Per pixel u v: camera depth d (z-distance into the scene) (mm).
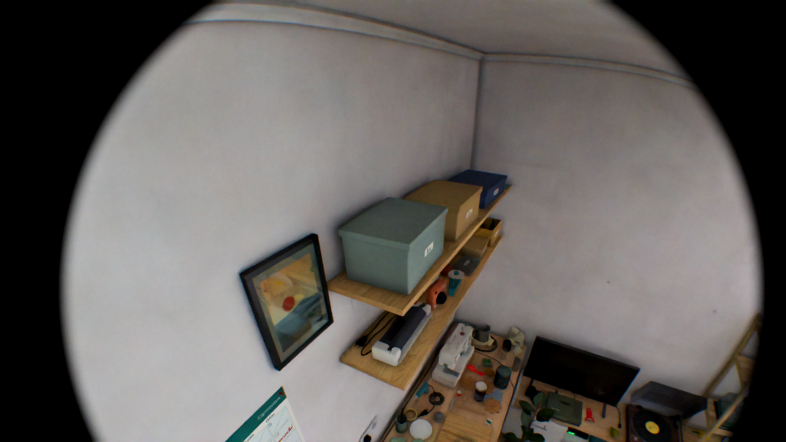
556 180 1727
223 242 611
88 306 408
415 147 1218
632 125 1403
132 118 392
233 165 580
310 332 931
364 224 896
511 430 2409
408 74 1022
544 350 2204
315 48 657
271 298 754
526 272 2118
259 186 650
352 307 1131
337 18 649
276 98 616
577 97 1460
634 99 1338
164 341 546
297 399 982
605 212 1684
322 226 868
